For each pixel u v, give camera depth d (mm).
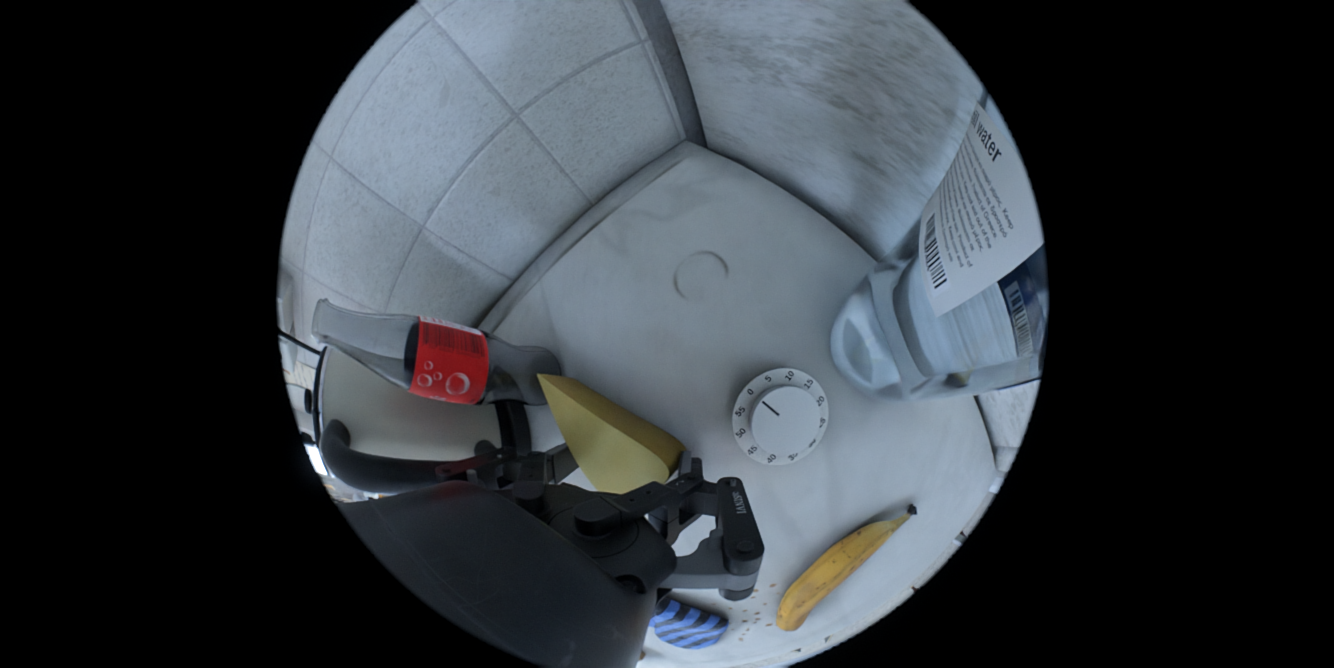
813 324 147
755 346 157
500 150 155
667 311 189
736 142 211
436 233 161
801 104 110
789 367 143
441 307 215
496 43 73
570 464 124
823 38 50
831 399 124
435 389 86
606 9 91
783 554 85
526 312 248
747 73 120
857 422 110
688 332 177
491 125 132
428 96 68
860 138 91
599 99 173
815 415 96
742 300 172
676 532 68
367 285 114
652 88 189
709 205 214
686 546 111
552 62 118
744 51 101
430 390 84
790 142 151
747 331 162
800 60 78
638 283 208
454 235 178
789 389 107
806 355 141
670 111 224
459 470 58
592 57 132
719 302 177
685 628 53
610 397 178
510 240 232
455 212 164
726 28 89
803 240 170
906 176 77
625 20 109
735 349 161
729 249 190
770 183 201
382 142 60
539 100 142
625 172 262
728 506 63
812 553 76
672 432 153
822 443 115
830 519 86
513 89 119
